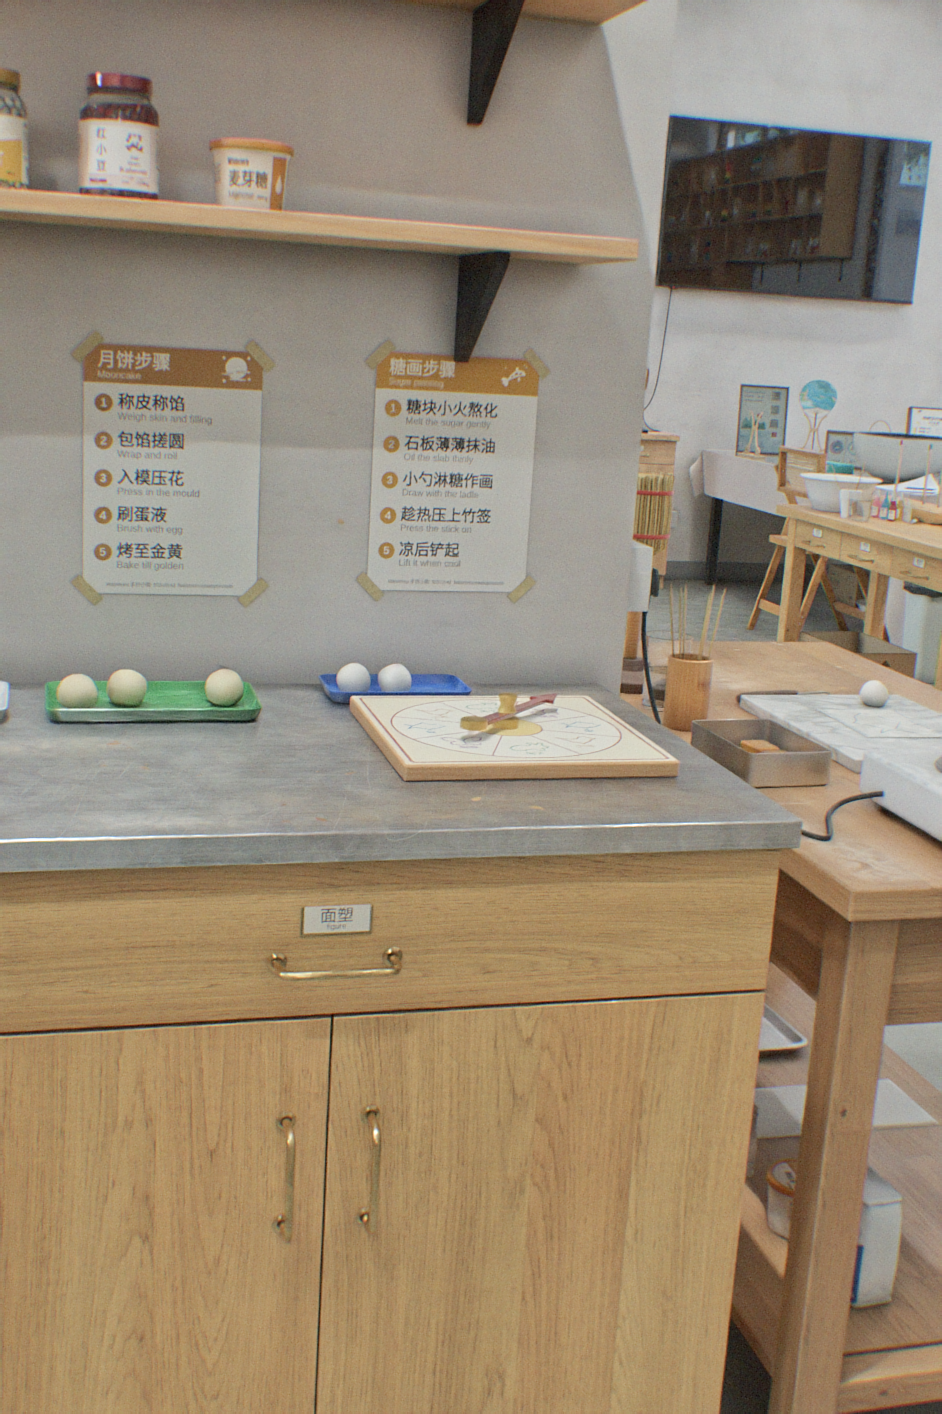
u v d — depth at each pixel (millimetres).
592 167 1942
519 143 1912
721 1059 1613
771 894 1581
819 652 2855
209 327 1868
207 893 1425
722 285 8583
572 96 1915
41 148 1774
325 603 1985
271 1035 1474
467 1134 1555
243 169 1704
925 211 8860
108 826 1397
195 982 1442
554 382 1995
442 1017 1517
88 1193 1464
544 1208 1599
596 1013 1561
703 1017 1595
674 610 7959
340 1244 1547
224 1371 1547
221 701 1829
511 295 1954
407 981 1498
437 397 1958
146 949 1422
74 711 1726
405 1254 1569
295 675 1997
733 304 8693
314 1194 1526
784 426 8687
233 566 1942
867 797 1858
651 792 1609
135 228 1766
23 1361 1488
